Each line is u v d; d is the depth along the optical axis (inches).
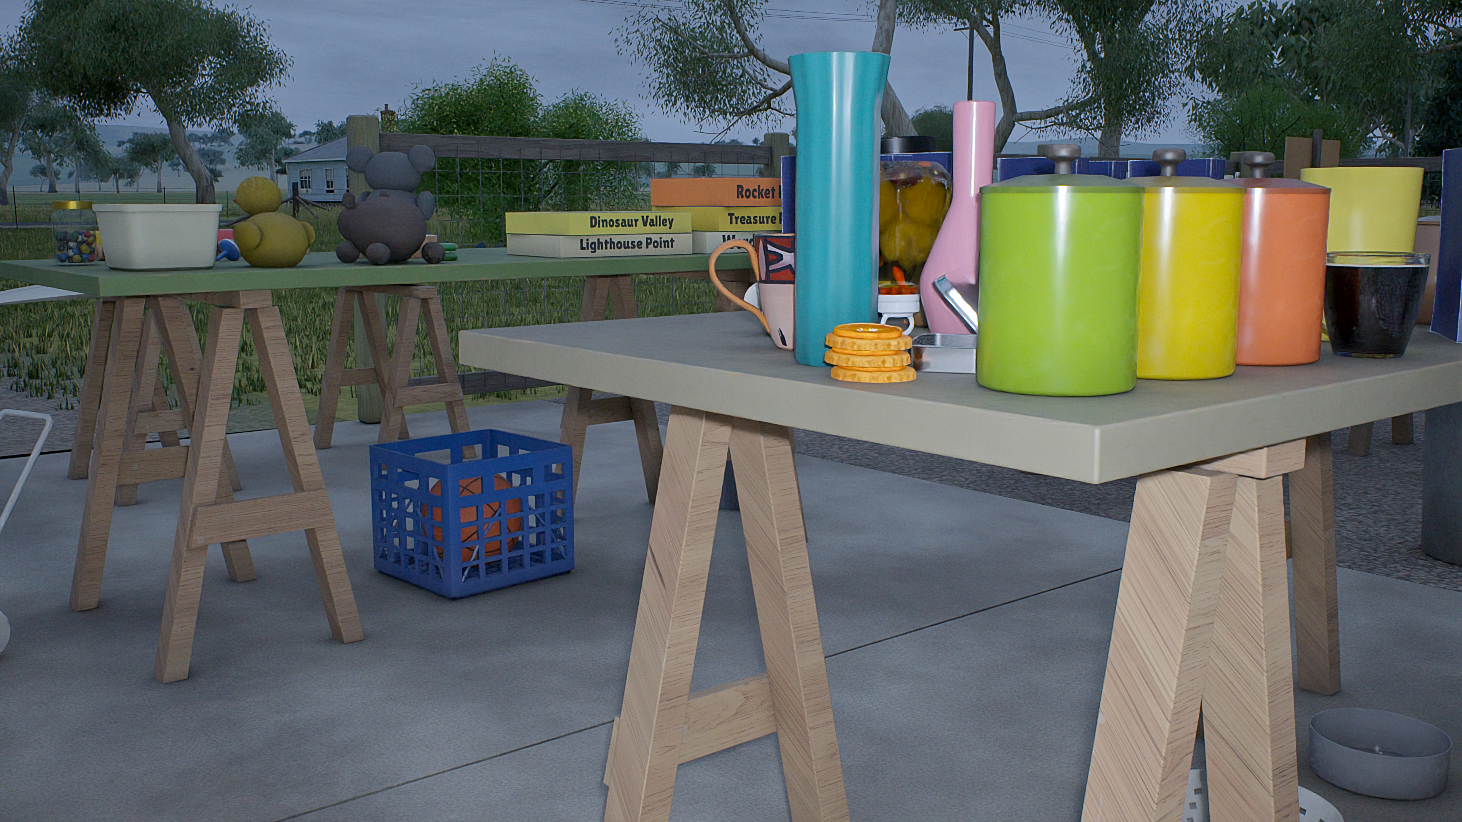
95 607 117.01
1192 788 73.09
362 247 107.86
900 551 135.93
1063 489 165.10
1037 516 150.91
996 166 303.95
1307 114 1575.15
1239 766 44.23
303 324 371.66
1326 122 1685.82
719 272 132.63
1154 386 37.64
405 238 106.21
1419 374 41.65
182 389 120.14
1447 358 44.24
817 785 63.16
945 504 156.82
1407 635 109.85
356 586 123.65
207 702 95.20
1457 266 49.45
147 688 97.92
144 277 92.46
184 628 99.29
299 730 90.19
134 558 133.26
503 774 83.30
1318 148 233.63
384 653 105.45
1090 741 88.38
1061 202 34.77
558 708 94.08
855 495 161.56
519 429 207.67
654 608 57.19
